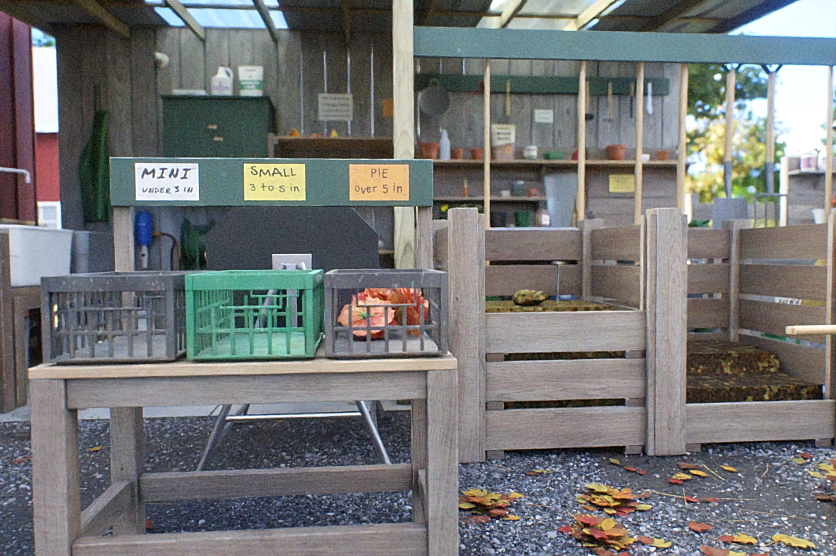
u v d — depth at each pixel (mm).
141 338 1463
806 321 2476
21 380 2954
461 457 2112
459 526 1634
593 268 2821
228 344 1353
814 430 2256
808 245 2460
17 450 2304
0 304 2801
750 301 2831
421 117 5228
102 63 4985
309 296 1208
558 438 2172
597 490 1795
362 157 5198
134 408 1525
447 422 1227
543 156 5220
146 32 5006
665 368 2164
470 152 5164
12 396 2877
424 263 1632
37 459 1161
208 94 5068
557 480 1947
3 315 2811
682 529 1596
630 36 3059
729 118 3185
